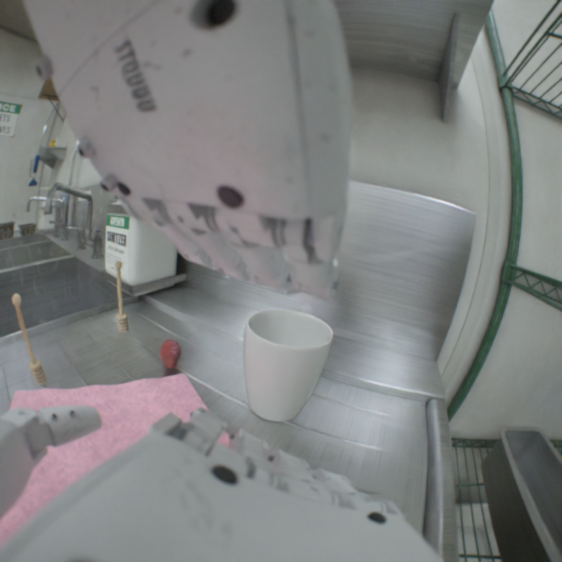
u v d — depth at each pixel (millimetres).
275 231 59
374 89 321
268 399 206
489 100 211
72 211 854
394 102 313
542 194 206
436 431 186
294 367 190
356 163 373
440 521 71
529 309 260
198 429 60
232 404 239
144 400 204
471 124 255
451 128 279
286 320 264
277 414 214
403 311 361
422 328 350
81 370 208
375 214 355
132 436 152
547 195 198
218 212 61
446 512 77
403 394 270
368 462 169
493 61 164
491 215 281
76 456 97
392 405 256
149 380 236
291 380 195
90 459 103
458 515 272
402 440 194
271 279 96
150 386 227
